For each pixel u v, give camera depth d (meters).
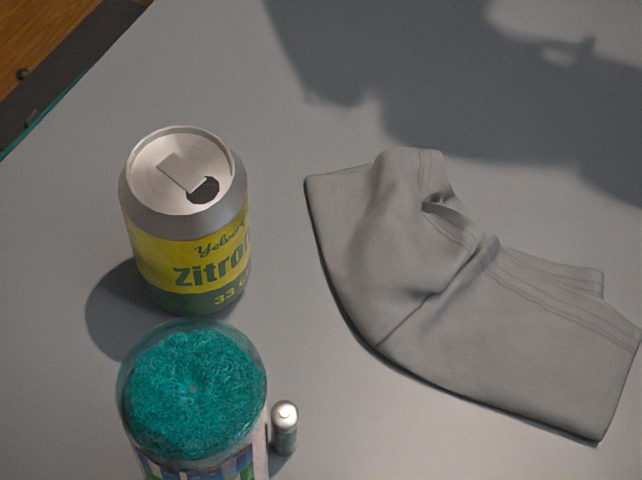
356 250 0.580
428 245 0.578
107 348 0.564
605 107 0.660
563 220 0.615
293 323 0.575
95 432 0.540
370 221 0.585
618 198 0.624
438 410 0.551
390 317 0.557
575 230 0.612
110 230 0.603
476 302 0.580
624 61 0.679
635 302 0.588
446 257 0.568
